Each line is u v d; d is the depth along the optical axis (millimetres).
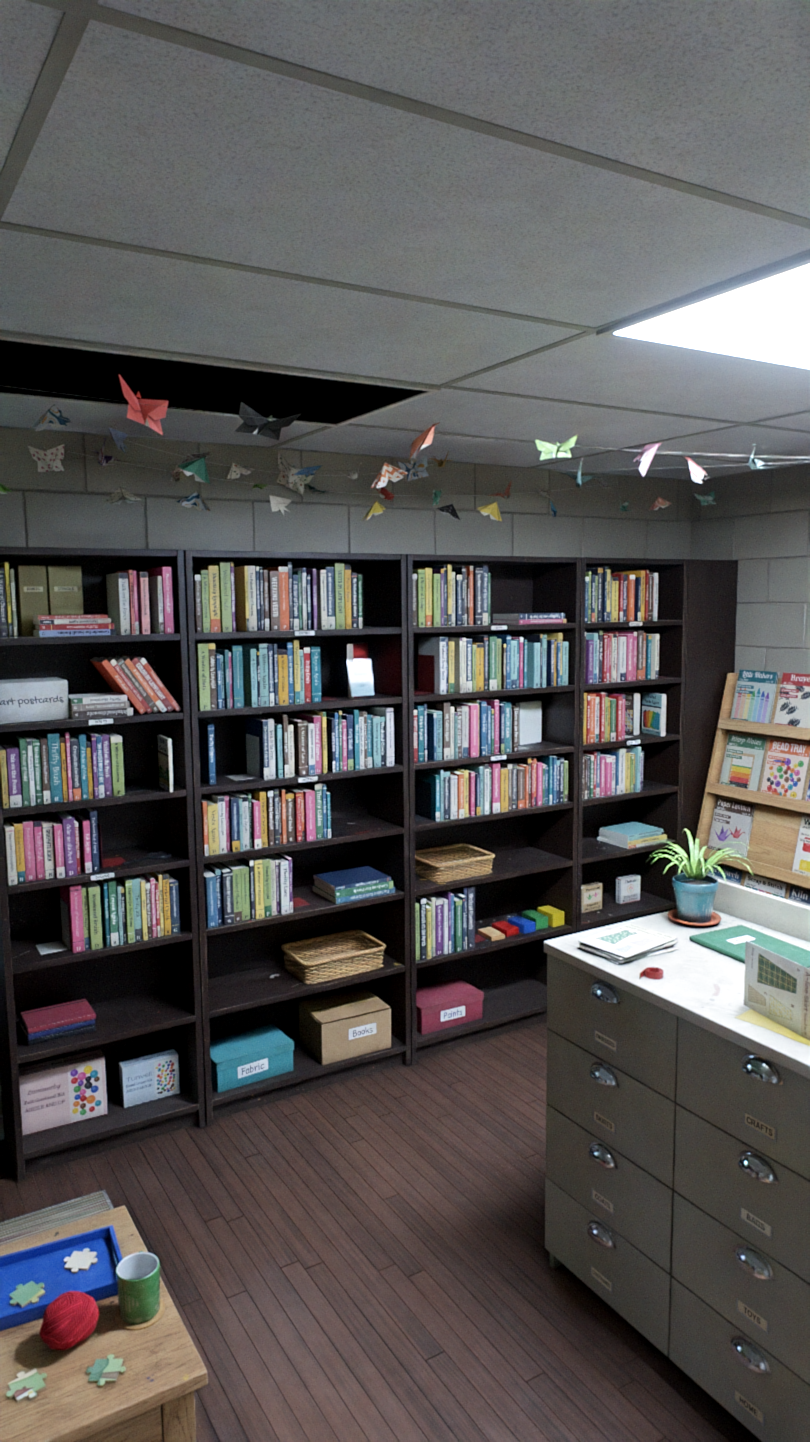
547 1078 2592
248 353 2233
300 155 1251
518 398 2764
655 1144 2253
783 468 4274
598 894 4438
